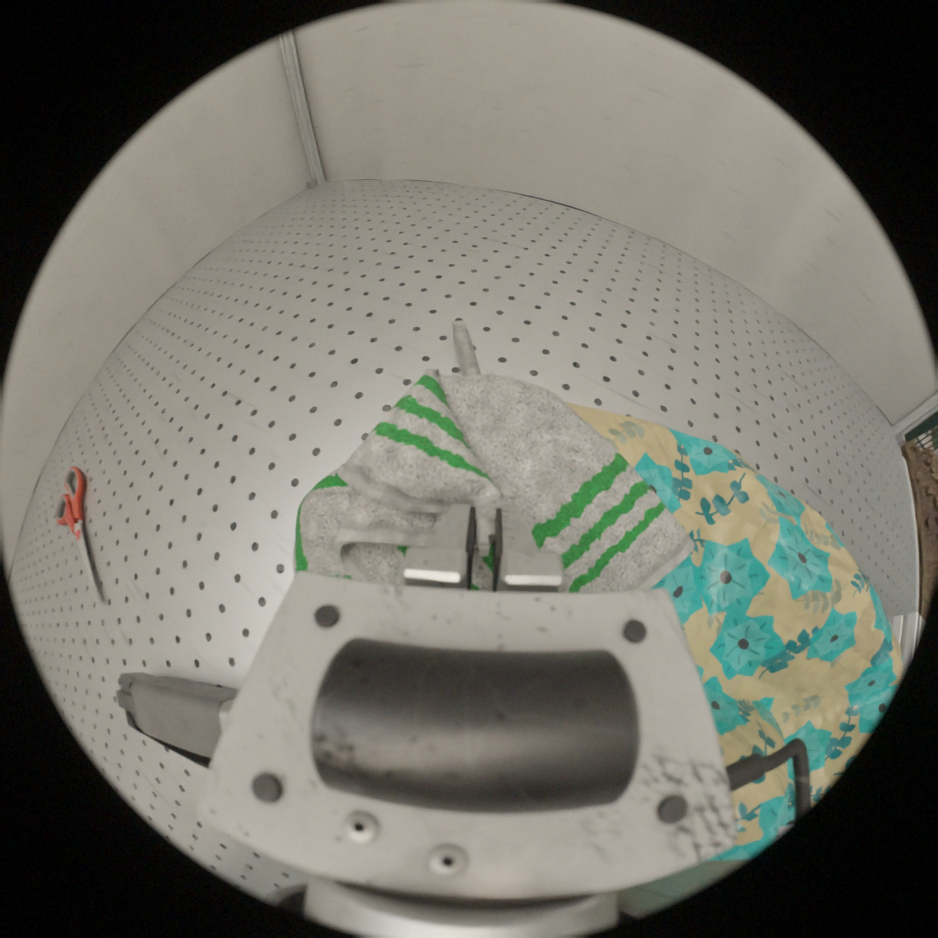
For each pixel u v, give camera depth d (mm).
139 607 146
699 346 245
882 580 141
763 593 130
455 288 263
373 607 69
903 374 168
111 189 120
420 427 139
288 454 197
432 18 119
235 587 160
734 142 151
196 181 242
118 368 253
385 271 278
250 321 257
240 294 281
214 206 306
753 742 82
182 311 284
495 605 71
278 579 164
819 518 141
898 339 148
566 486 152
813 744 76
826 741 68
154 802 71
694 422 209
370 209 356
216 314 270
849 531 168
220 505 181
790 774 74
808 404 227
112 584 149
